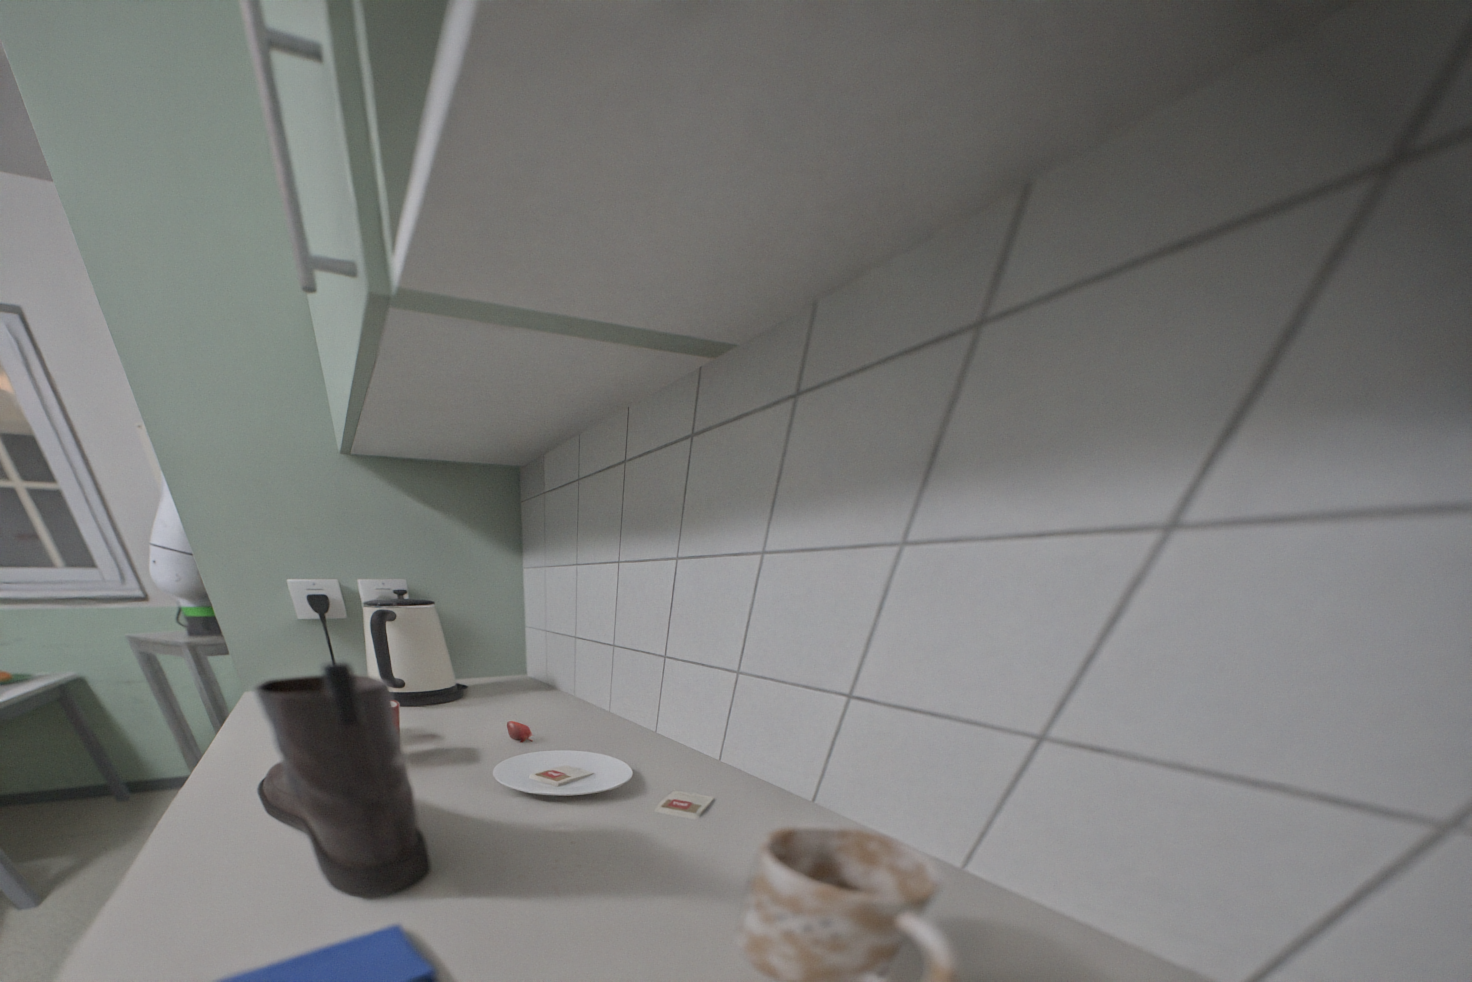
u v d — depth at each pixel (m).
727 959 0.310
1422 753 0.220
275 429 0.858
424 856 0.383
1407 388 0.205
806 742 0.520
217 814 0.504
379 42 0.326
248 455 0.865
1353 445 0.218
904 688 0.416
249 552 0.937
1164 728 0.288
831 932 0.249
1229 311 0.238
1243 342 0.236
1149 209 0.252
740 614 0.562
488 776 0.600
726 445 0.525
